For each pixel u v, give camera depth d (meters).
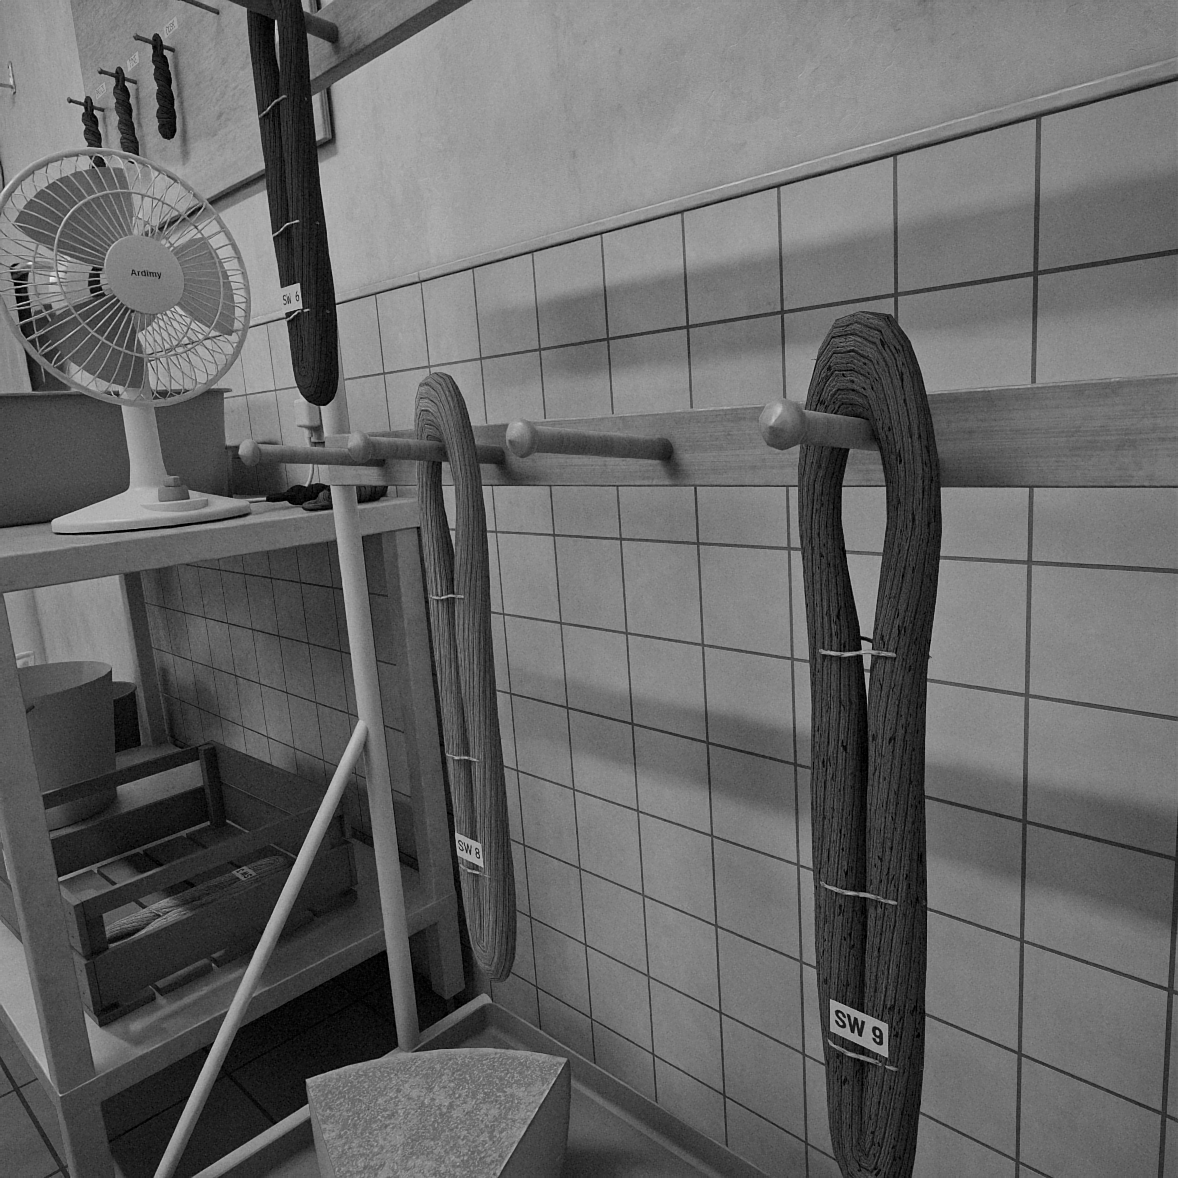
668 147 0.808
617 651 0.960
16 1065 1.245
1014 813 0.689
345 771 0.949
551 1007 1.161
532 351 0.968
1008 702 0.677
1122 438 0.408
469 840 0.720
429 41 1.003
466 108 0.981
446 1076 0.804
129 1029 0.989
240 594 1.598
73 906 0.966
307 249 0.738
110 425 1.206
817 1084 0.874
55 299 1.007
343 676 1.389
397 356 1.141
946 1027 0.764
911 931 0.462
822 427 0.398
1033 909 0.693
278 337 1.342
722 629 0.855
